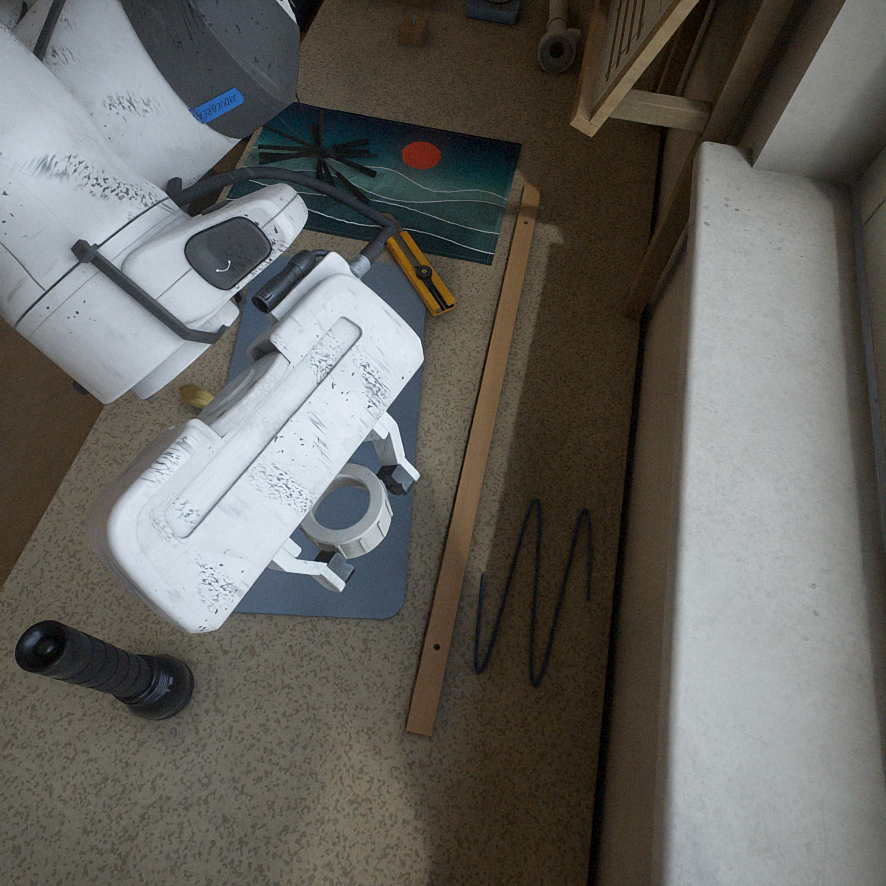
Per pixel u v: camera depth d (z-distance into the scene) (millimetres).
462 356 821
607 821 581
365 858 569
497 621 664
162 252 258
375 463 743
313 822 580
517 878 567
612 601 682
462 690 635
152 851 567
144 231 263
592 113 610
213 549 295
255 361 350
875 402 486
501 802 592
